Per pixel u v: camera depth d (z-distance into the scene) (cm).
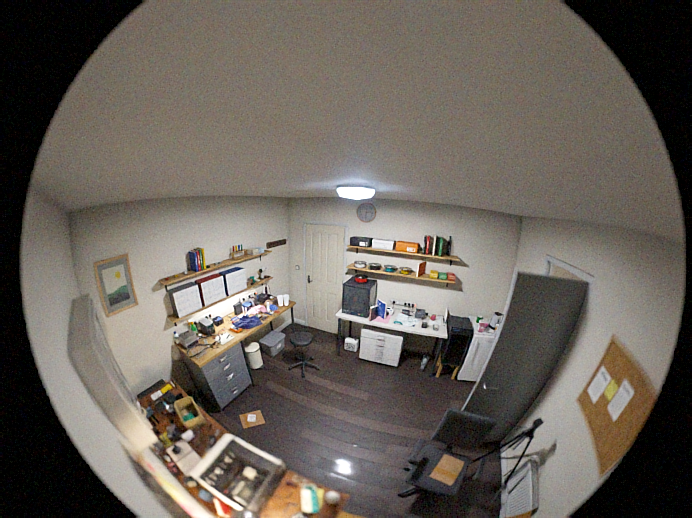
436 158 54.3
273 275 344.5
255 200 279.6
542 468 49.0
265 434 162.9
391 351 286.9
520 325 114.8
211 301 208.6
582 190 35.9
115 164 26.5
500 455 117.4
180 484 39.1
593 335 69.0
